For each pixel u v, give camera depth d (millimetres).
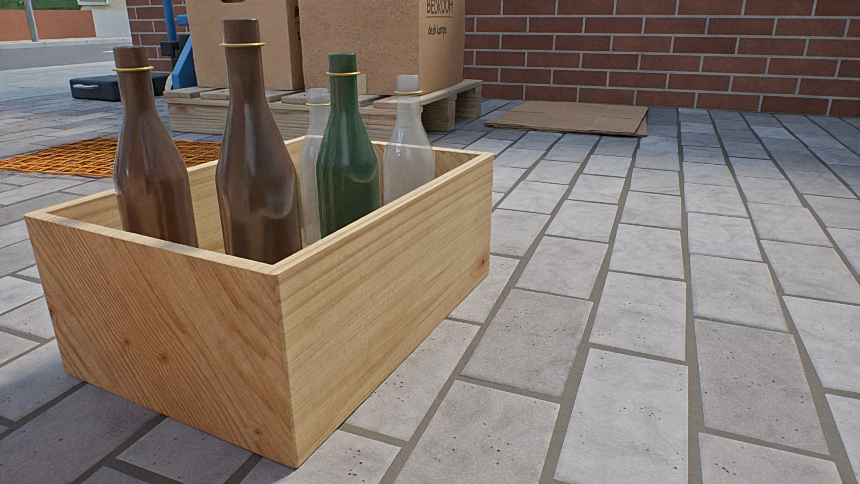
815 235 886
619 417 485
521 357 569
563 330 618
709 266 775
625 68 2181
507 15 2277
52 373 545
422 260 567
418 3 1447
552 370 548
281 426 418
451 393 515
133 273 441
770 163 1338
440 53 1631
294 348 401
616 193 1108
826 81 1955
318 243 421
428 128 1725
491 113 2044
